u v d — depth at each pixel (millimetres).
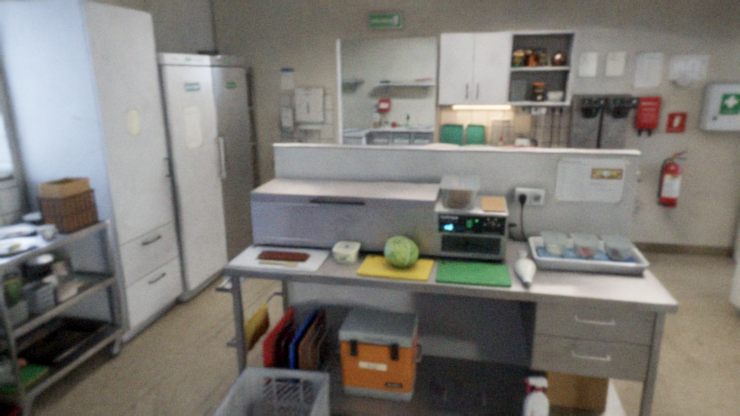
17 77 2979
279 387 2341
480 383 2502
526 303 2296
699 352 3203
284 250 2371
